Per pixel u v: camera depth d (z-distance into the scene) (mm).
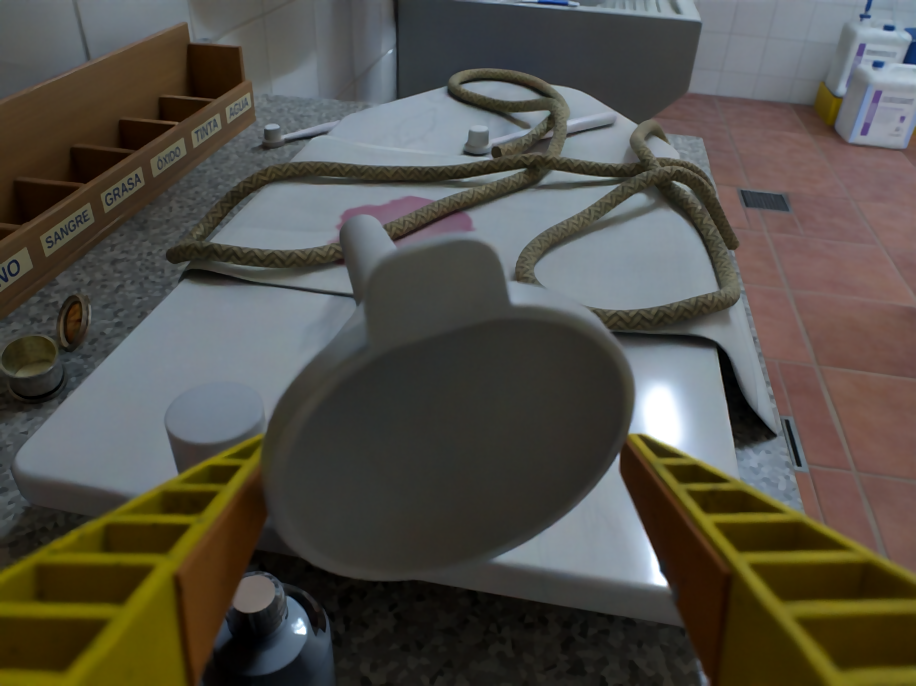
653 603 253
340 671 279
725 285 417
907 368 2000
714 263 449
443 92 718
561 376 151
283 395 117
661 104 1688
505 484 162
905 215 2863
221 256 403
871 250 2591
